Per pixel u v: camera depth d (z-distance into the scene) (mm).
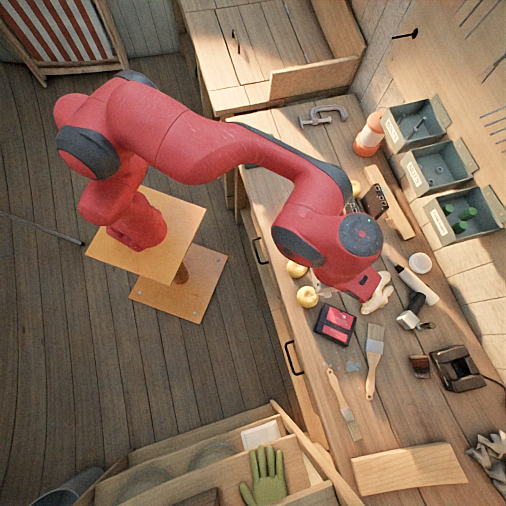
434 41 861
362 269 483
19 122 2129
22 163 2036
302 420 1656
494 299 881
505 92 729
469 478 856
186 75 2359
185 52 2185
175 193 2038
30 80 2239
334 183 514
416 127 922
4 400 1615
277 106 2041
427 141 883
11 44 2024
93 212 790
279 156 520
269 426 1228
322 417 872
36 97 2202
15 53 2224
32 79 2243
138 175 851
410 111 935
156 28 2235
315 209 497
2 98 2174
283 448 929
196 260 1887
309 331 943
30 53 2115
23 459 1549
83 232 1913
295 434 946
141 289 1811
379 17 1049
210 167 483
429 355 944
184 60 2404
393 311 980
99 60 2160
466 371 905
